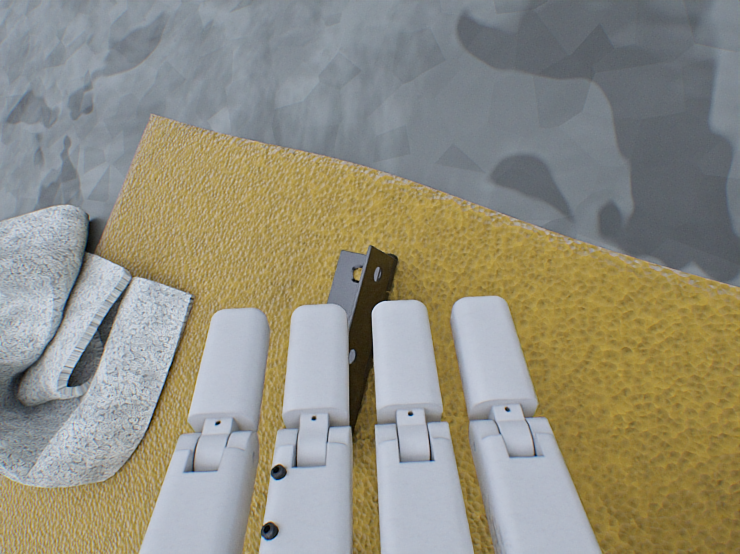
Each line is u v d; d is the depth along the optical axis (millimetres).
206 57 249
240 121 229
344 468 86
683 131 145
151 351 212
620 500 133
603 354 142
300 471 85
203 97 244
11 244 229
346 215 191
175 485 84
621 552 131
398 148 188
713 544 123
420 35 193
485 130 173
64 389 207
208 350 107
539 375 149
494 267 161
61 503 233
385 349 105
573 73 163
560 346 147
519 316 154
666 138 146
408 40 195
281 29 228
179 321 214
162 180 244
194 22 259
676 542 126
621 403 138
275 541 76
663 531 128
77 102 295
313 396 98
